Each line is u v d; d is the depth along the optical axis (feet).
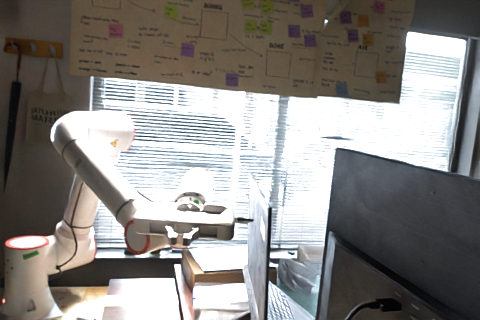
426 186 1.851
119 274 8.976
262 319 2.856
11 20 7.799
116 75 7.945
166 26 8.047
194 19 8.140
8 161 7.981
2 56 7.856
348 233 2.462
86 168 3.330
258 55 8.512
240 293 4.918
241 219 2.903
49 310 4.143
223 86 8.428
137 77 8.051
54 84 8.128
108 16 7.785
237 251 5.487
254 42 8.459
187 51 8.164
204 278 4.761
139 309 4.092
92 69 7.834
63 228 4.271
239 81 8.481
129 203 3.143
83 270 8.794
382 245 2.140
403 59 9.247
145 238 2.974
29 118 7.958
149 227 2.728
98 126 3.762
